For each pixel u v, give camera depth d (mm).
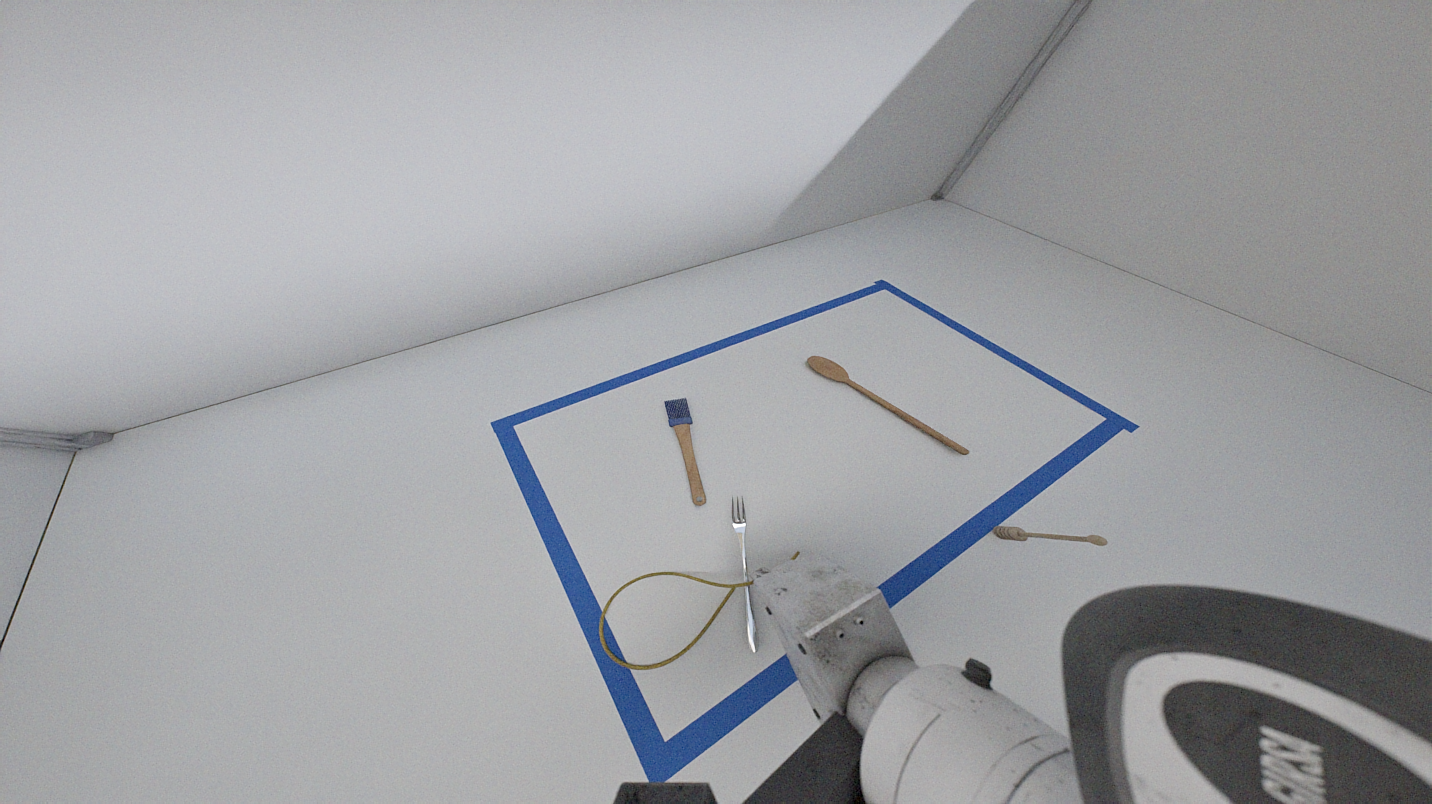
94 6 210
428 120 323
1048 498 407
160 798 259
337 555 361
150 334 370
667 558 363
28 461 393
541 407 478
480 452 435
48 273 297
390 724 284
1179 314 615
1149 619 91
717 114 442
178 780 264
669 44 356
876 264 700
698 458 434
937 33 484
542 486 409
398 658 310
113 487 403
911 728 126
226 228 324
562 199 447
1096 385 513
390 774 267
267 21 241
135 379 402
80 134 246
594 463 428
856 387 493
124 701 291
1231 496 411
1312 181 488
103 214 283
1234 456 444
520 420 464
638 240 564
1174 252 629
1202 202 572
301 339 451
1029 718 124
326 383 499
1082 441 455
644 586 347
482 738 280
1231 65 484
